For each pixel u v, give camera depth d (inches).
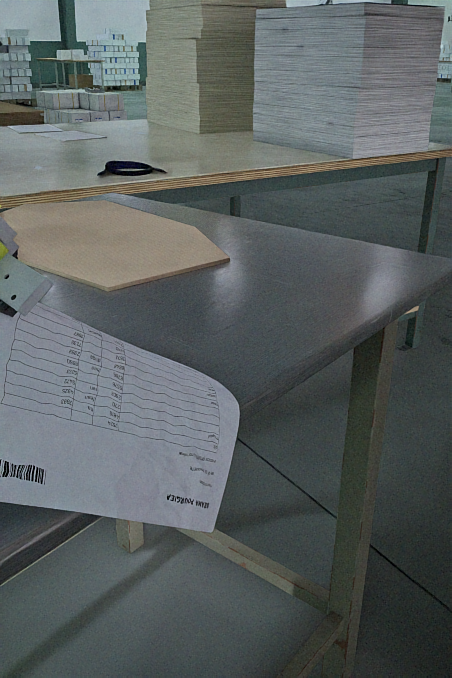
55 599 54.51
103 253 35.63
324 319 27.93
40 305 17.57
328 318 28.04
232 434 20.76
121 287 31.20
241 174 70.65
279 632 51.66
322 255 36.50
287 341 25.81
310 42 79.17
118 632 51.51
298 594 47.42
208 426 20.07
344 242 38.97
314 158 78.30
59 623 52.25
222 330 26.75
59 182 63.19
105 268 33.25
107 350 18.53
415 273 33.75
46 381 17.14
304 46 80.10
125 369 18.72
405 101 80.06
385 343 36.25
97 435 17.57
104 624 52.21
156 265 33.78
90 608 53.67
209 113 98.48
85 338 18.18
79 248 36.46
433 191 90.86
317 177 78.64
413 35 77.17
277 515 64.54
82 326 18.33
